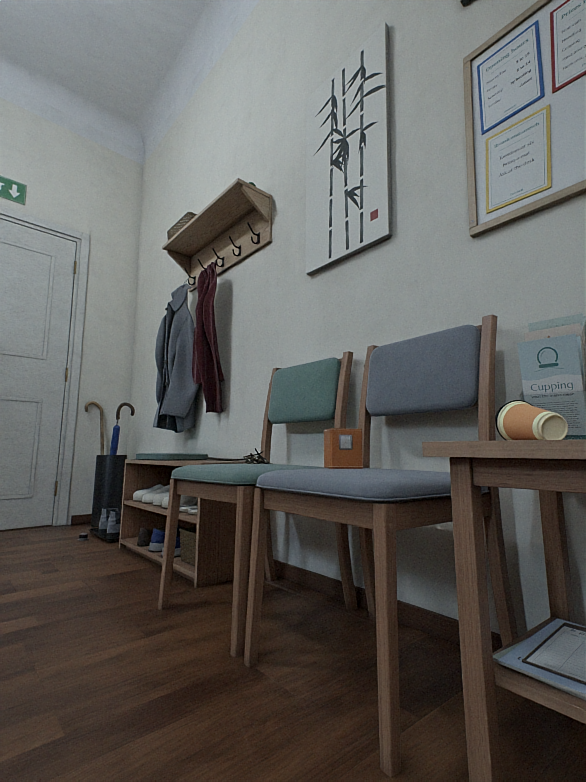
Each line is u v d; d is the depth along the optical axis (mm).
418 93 1415
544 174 1068
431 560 1209
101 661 1024
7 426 2761
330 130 1700
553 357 823
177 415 2282
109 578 1680
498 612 967
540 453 570
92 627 1218
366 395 1343
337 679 944
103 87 3113
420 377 1167
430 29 1406
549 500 906
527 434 713
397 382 1227
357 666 1001
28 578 1691
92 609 1355
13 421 2785
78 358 3059
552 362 825
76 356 3052
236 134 2361
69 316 3070
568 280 1014
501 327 1122
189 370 2366
